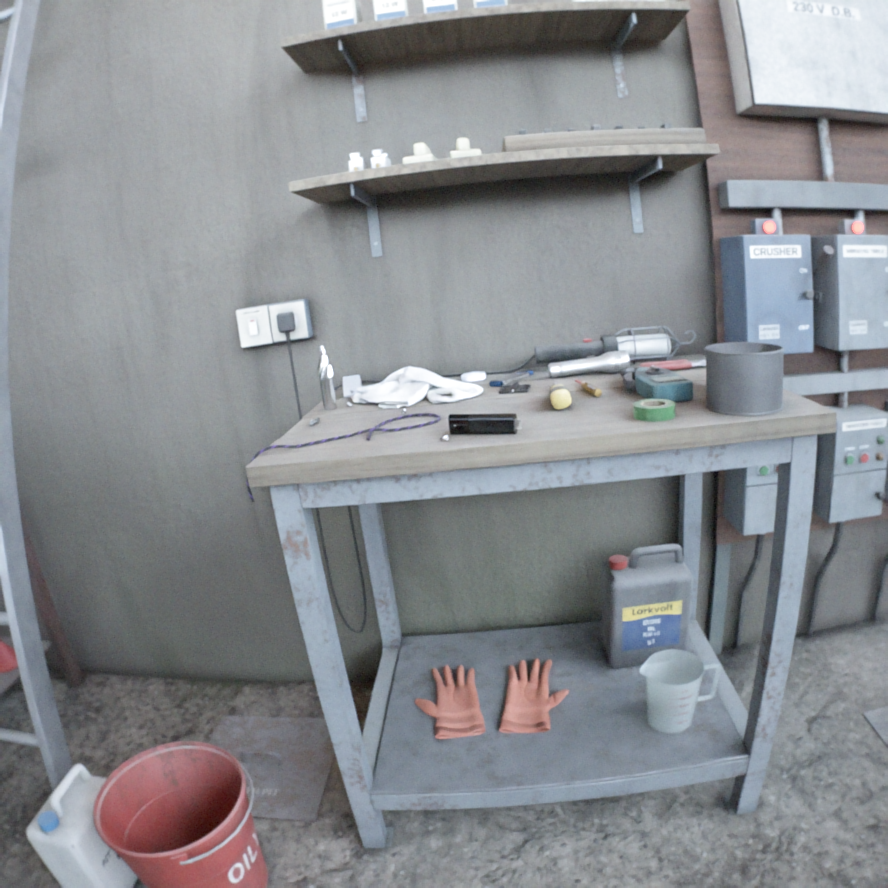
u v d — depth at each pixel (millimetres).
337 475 836
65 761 1039
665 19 1038
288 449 909
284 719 1507
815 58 1027
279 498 871
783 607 881
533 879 967
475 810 1162
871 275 1129
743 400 802
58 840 830
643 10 997
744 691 1384
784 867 867
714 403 842
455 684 1342
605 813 1102
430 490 855
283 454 884
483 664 1406
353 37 1058
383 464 828
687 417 834
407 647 1511
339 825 1145
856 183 1137
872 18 981
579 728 1144
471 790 1019
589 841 1037
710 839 978
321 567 937
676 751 1030
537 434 836
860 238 1109
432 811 1170
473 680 1333
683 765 991
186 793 1065
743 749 994
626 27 1066
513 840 1069
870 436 1227
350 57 1147
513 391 1126
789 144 1180
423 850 1066
